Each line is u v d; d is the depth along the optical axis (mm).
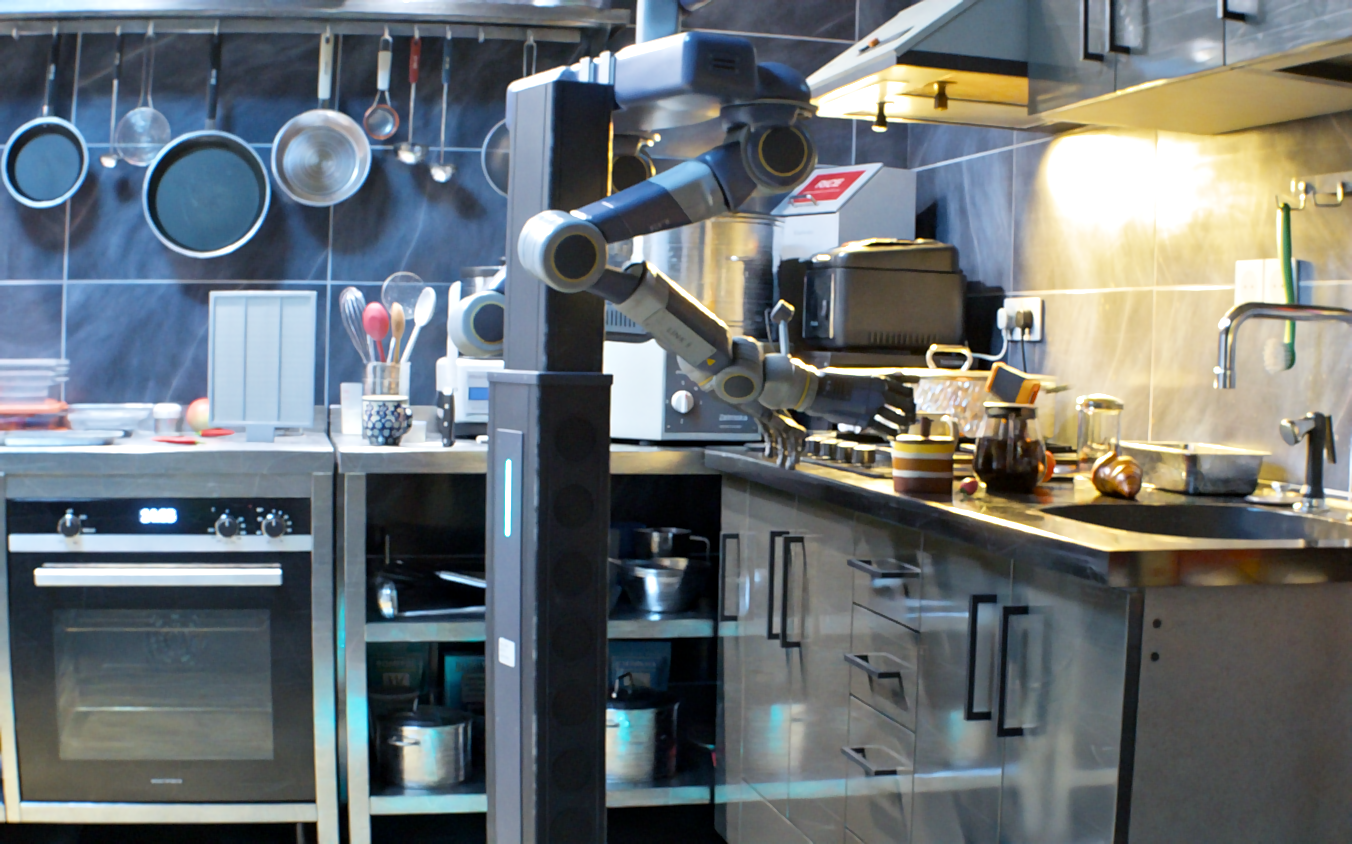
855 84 2762
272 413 3296
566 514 2205
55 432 3159
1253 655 1833
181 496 3067
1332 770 1883
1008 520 2030
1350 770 1891
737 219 3465
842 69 2804
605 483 2233
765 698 3073
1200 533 2340
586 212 2076
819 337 3522
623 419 3489
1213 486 2493
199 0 3264
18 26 3335
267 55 3572
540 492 2181
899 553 2428
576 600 2225
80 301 3503
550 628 2207
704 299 3460
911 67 2570
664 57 2070
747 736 3188
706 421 3474
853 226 3691
